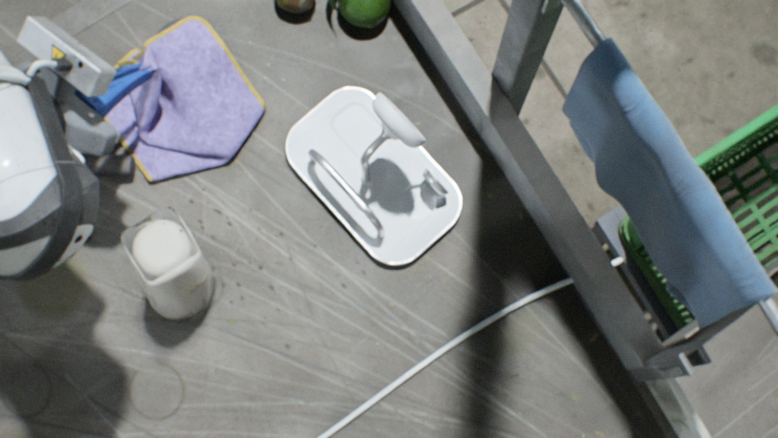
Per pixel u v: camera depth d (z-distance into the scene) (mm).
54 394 949
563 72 1757
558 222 913
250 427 946
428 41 981
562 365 959
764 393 994
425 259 977
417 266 976
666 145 670
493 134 946
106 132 818
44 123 642
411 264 976
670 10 1781
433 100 1006
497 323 966
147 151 991
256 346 960
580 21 691
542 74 1756
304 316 966
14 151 620
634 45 1768
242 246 978
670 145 669
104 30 1018
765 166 1506
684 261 723
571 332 965
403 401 952
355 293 970
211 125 966
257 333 962
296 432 946
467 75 938
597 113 746
